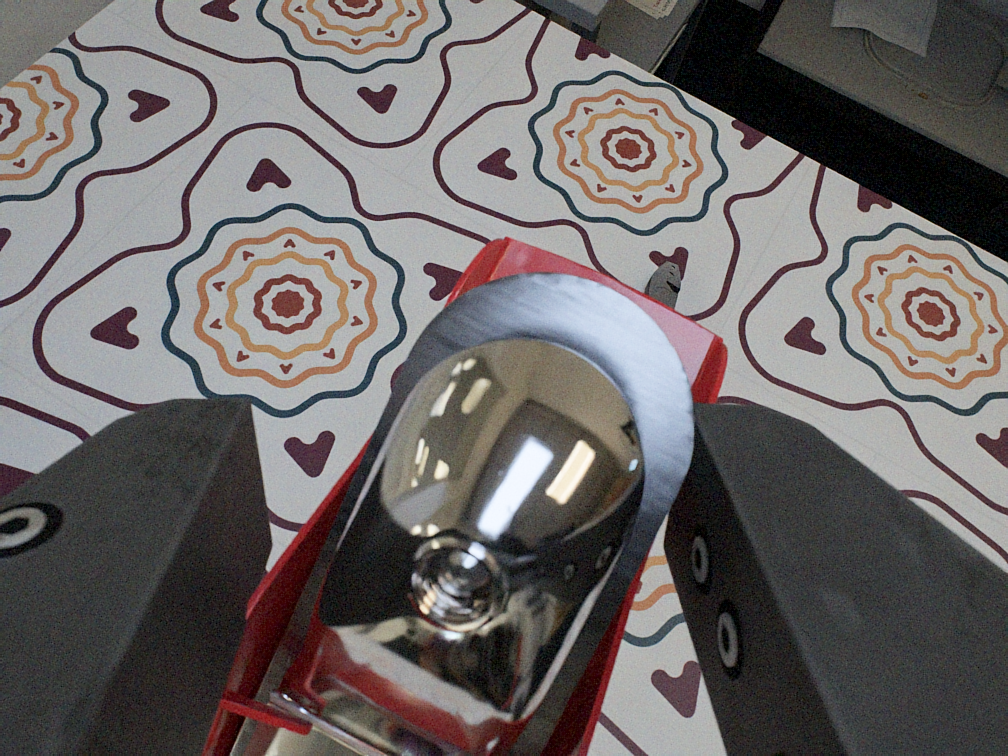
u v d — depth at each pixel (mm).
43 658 63
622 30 1213
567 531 75
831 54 1452
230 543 91
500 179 547
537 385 80
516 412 77
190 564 78
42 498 80
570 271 139
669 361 97
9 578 70
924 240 570
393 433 82
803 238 558
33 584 70
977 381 525
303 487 440
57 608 67
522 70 592
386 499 79
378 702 89
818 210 570
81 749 57
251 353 469
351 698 92
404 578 77
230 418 94
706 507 92
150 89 542
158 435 91
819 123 1789
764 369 509
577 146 567
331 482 443
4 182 497
